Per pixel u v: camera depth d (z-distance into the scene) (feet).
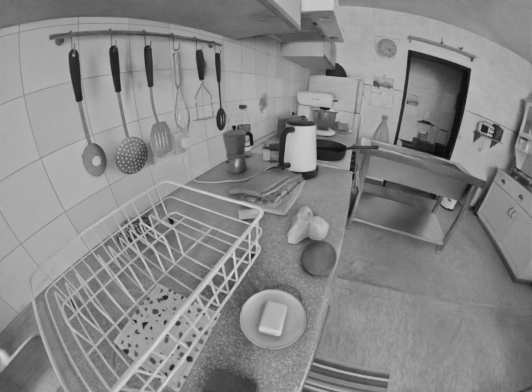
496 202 4.691
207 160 2.620
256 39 2.763
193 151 2.315
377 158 4.816
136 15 0.923
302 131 2.167
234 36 2.141
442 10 2.975
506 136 4.314
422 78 8.844
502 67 3.079
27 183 0.633
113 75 0.953
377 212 5.964
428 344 2.493
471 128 5.264
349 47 6.191
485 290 3.091
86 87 0.894
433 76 8.372
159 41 1.316
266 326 0.825
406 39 4.930
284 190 1.941
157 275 1.136
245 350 0.776
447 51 4.294
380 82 6.424
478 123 4.969
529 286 2.375
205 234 1.444
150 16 1.032
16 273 0.519
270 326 0.826
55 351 0.431
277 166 2.633
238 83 2.755
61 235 0.945
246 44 2.576
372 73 6.392
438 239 4.624
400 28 4.779
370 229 5.943
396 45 5.191
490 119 4.535
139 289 1.013
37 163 0.690
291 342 0.769
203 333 0.781
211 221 1.688
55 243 0.890
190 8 1.091
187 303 0.618
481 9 1.704
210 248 1.403
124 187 1.513
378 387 2.030
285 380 0.643
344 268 4.629
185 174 2.284
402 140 11.581
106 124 1.180
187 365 0.665
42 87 0.559
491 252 4.227
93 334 0.651
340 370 2.462
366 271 4.486
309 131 2.183
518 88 2.970
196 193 2.117
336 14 1.864
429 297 3.484
